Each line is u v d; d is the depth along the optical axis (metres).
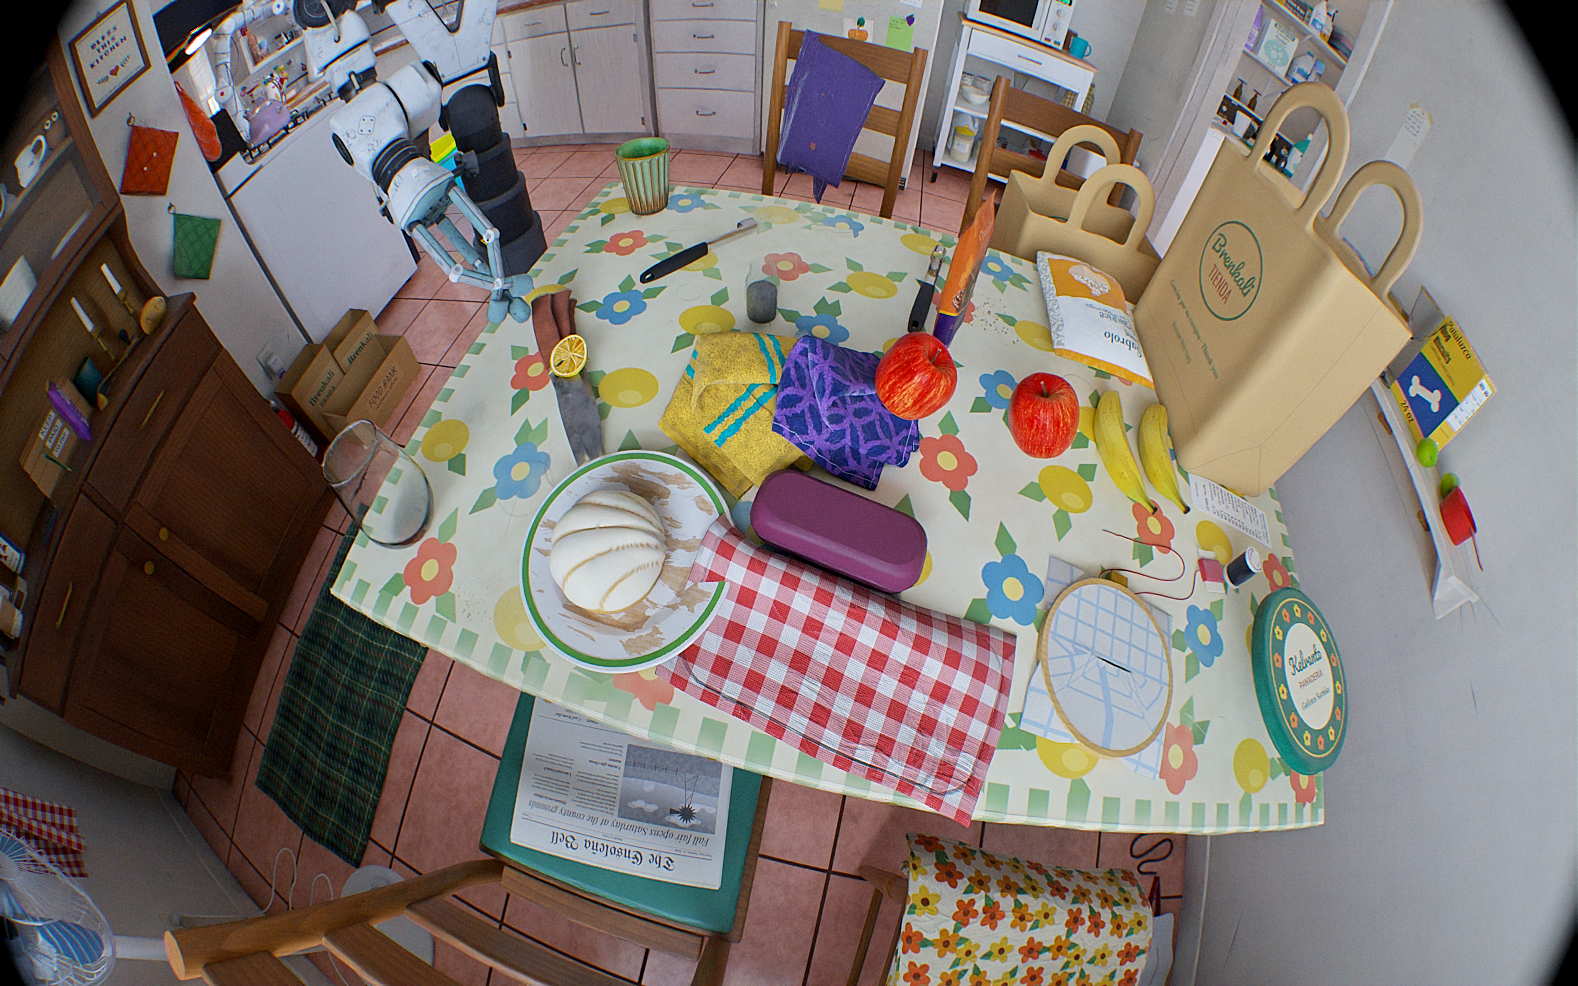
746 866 0.592
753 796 0.610
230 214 0.745
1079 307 0.589
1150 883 0.919
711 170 2.238
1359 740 0.528
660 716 0.379
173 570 0.634
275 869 0.745
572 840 0.556
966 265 0.440
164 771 0.699
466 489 0.460
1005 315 0.632
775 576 0.406
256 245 0.938
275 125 0.827
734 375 0.457
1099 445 0.523
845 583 0.422
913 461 0.503
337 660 1.044
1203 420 0.485
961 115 2.144
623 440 0.495
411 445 0.482
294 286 1.173
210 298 0.781
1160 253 1.910
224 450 0.775
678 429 0.492
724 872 0.562
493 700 1.065
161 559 0.592
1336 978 0.344
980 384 0.563
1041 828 1.000
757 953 0.867
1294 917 0.527
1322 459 0.763
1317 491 0.776
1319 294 0.283
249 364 1.019
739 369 0.458
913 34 1.520
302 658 1.023
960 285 0.461
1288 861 0.611
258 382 1.078
